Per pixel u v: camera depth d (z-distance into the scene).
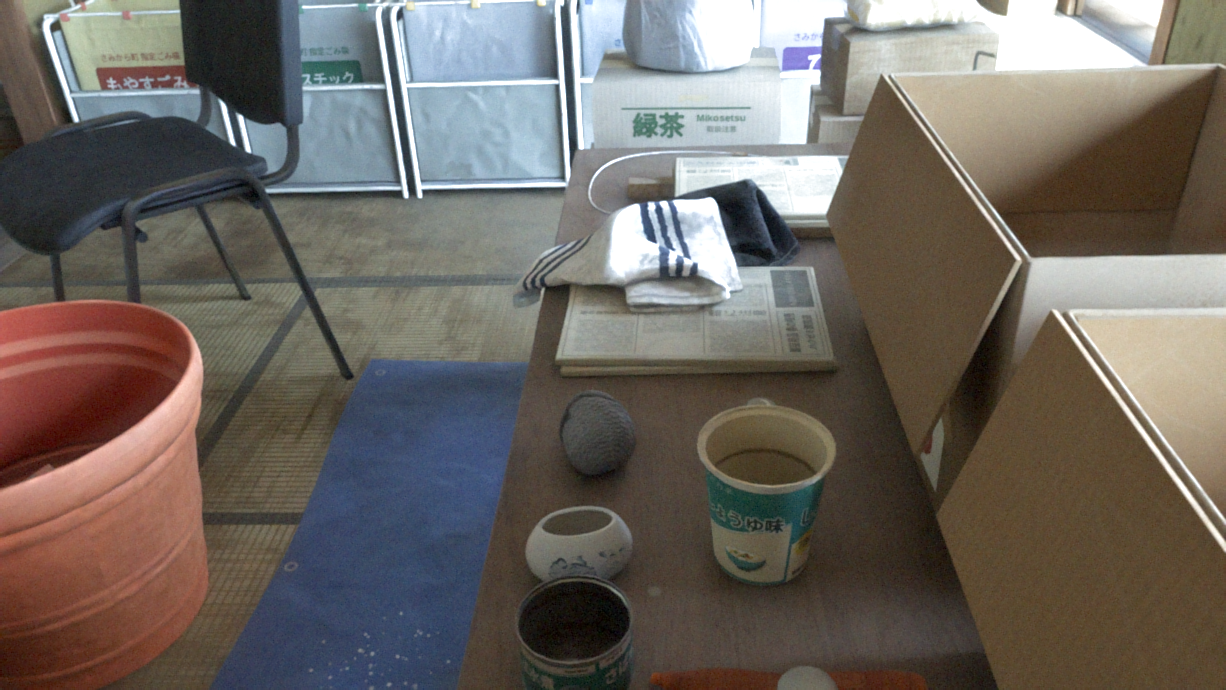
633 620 0.681
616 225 1.074
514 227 2.663
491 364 2.046
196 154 1.865
